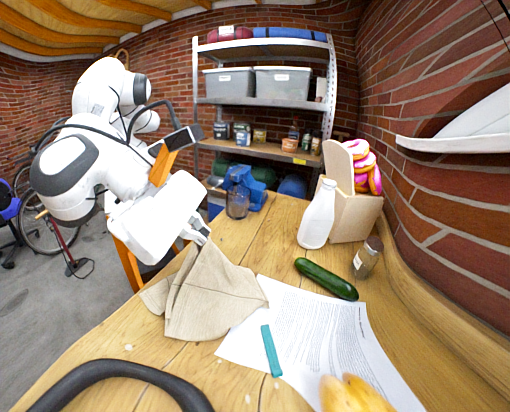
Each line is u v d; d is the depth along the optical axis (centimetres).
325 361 17.5
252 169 148.0
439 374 18.0
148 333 25.4
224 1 119.9
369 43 59.2
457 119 26.4
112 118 73.6
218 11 127.6
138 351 21.5
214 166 163.1
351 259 39.7
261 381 16.4
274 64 127.0
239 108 157.0
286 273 38.6
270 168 147.9
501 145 17.7
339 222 43.3
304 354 19.3
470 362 19.0
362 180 40.9
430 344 19.9
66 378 15.0
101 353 19.0
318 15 85.1
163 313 29.7
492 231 19.6
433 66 31.0
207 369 19.4
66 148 20.9
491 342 18.2
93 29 143.4
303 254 43.9
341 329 21.6
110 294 111.0
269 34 90.8
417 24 39.1
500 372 18.0
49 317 76.4
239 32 104.4
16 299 82.5
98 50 219.6
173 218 26.3
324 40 74.6
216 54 131.8
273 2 99.1
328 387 14.0
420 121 29.7
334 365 17.0
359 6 72.9
